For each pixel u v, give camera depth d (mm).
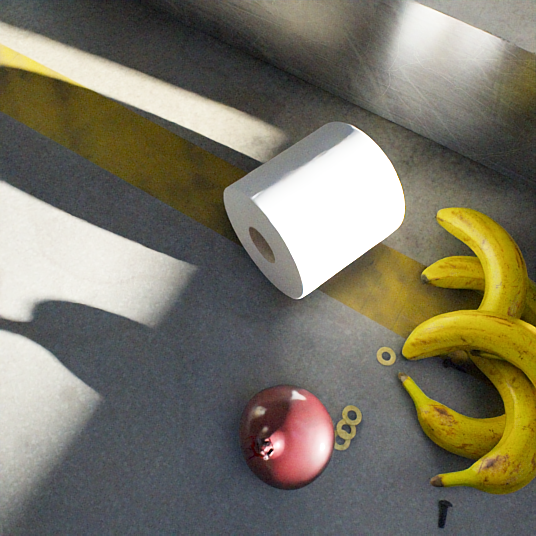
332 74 541
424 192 516
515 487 348
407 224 501
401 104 522
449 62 449
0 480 405
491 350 390
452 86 469
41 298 467
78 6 619
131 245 489
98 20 609
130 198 510
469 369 444
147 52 589
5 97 561
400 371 443
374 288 474
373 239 416
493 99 455
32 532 390
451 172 526
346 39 492
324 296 470
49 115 551
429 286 475
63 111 553
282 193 377
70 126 545
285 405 367
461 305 468
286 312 463
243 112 555
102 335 453
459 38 424
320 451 358
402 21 441
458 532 392
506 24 386
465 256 462
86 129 544
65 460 412
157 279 475
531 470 349
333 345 451
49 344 450
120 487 404
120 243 490
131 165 526
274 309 464
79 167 524
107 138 539
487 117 475
